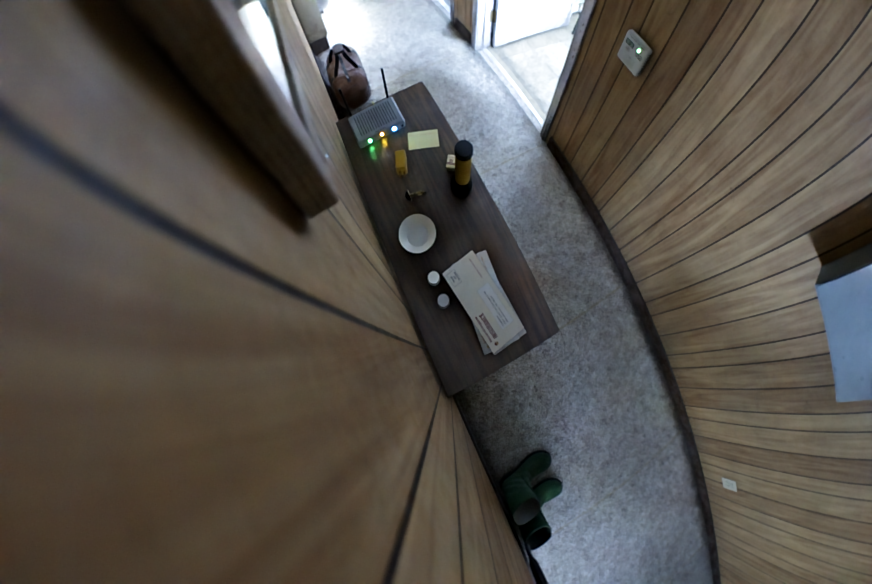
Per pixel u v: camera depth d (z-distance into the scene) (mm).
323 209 198
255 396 72
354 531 83
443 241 865
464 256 840
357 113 965
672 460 1234
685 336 1136
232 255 89
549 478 1307
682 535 1083
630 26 794
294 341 111
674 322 1197
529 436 1385
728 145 633
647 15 698
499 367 770
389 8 2230
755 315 692
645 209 1172
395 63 2031
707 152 731
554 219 1641
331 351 147
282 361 95
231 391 63
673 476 1207
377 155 954
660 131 910
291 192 167
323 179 173
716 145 682
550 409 1406
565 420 1383
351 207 526
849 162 206
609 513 1218
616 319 1476
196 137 86
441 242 865
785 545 386
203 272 70
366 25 2190
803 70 263
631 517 1189
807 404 438
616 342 1447
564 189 1680
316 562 58
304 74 623
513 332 779
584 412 1381
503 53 1980
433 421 391
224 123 107
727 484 889
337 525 76
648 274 1303
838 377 270
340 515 81
